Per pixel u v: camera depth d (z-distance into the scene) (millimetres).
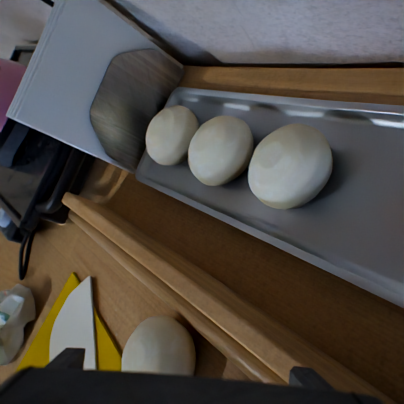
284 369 261
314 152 329
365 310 302
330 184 351
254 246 390
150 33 561
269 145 349
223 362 350
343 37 361
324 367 268
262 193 351
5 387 98
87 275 548
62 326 534
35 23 807
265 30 408
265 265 374
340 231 330
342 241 327
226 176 410
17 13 799
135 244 417
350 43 366
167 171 525
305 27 372
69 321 526
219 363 353
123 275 491
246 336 288
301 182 329
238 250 402
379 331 291
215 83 519
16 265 762
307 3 337
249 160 414
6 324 607
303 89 412
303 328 330
